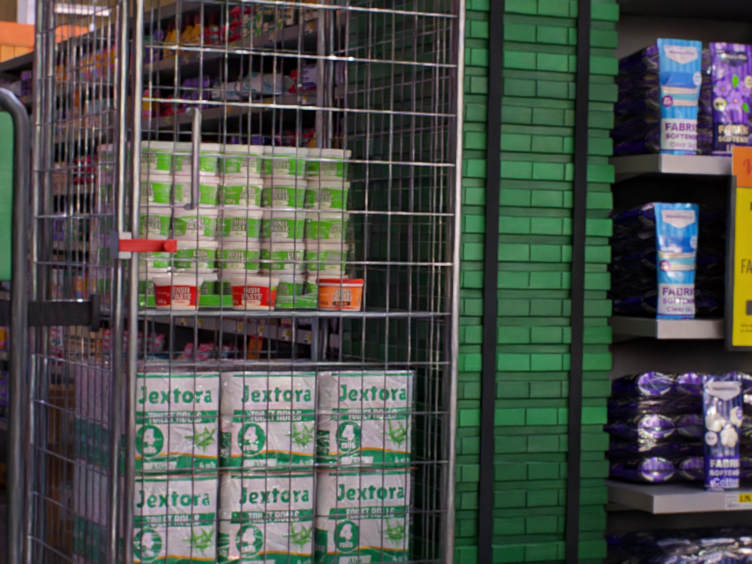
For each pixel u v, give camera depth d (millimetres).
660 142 4080
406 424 3845
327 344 4495
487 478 4021
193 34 7148
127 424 3601
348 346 4478
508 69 4036
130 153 3596
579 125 4091
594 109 4122
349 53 4491
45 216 4112
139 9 3587
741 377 4178
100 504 3722
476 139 4000
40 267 4171
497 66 4007
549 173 4072
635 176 4344
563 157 4098
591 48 4118
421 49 4152
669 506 4056
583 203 4099
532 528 4077
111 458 3623
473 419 4011
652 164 4058
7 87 9716
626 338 4145
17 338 1697
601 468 4138
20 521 1703
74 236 8487
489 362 4016
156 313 3656
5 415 9338
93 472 3766
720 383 4154
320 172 3754
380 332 4310
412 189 3836
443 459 3906
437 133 4043
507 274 4036
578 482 4111
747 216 4063
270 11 6483
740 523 4672
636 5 4361
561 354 4091
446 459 3882
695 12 4465
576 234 4094
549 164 4072
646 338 4550
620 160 4175
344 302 3879
